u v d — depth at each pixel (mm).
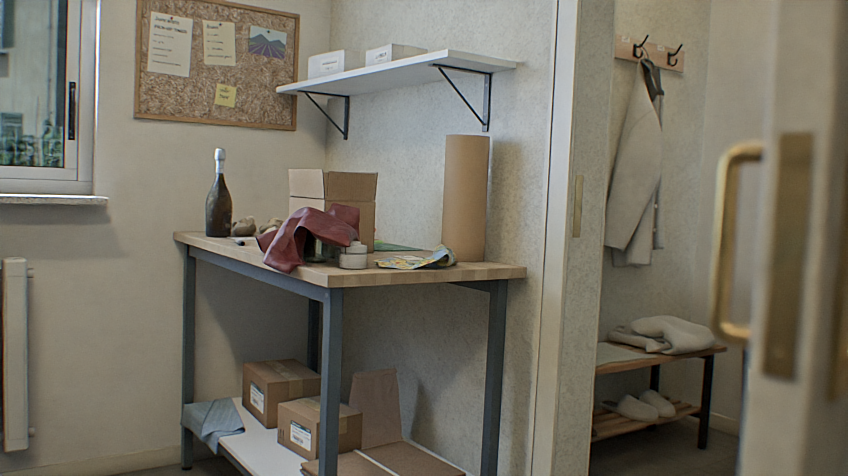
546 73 1862
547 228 1841
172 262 2584
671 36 3182
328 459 1645
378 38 2558
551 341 1830
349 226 1774
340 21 2795
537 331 1867
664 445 3068
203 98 2590
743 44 3201
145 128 2490
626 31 3004
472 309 2120
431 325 2293
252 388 2466
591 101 1806
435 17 2270
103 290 2453
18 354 2214
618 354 2793
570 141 1775
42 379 2361
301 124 2832
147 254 2530
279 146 2786
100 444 2486
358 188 2030
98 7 2385
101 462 2481
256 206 2752
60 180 2427
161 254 2558
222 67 2620
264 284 2798
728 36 3263
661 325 2908
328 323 1622
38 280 2331
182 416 2537
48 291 2352
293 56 2778
